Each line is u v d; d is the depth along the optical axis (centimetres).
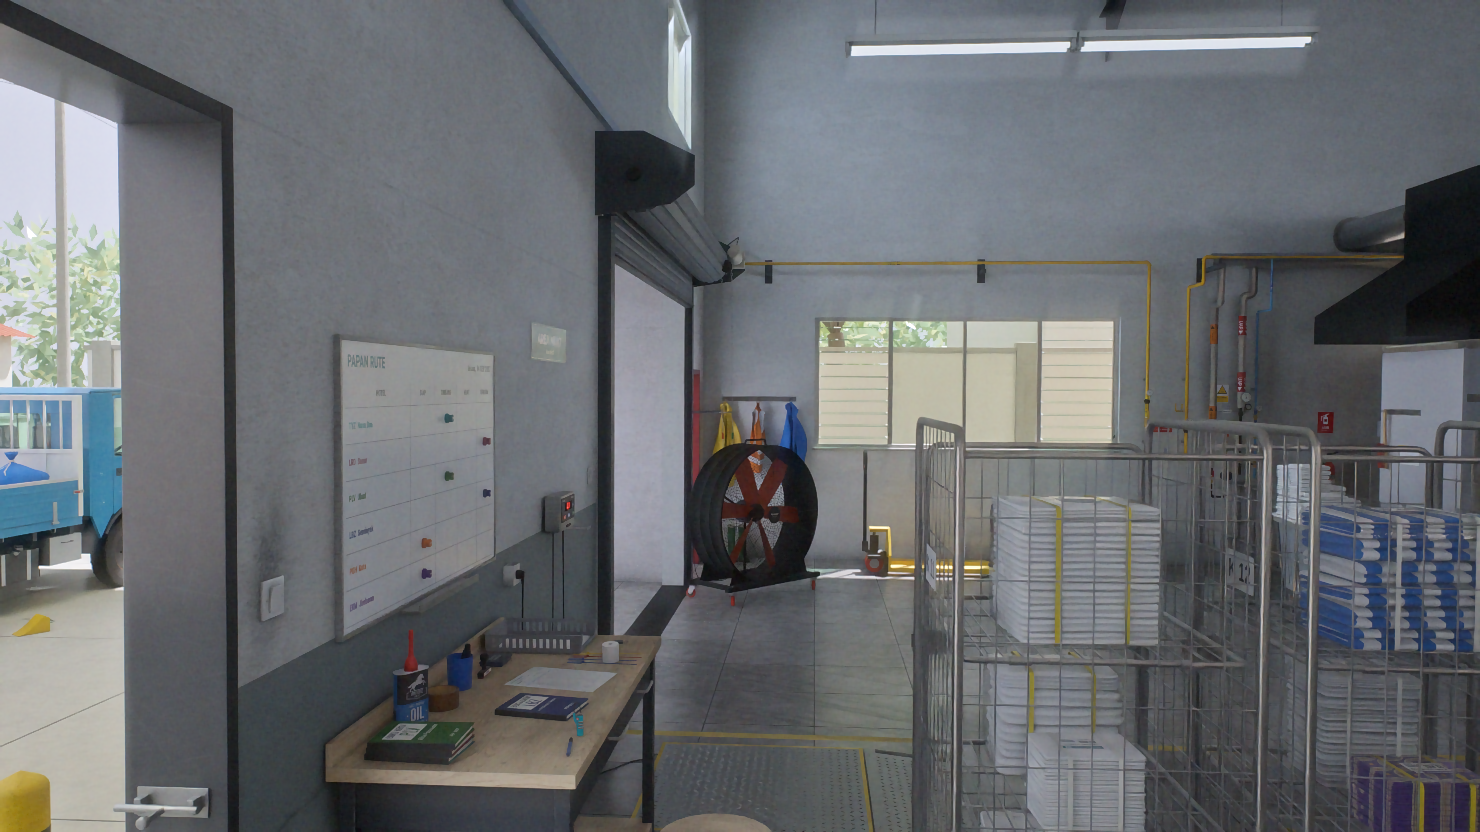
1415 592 242.5
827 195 1069.8
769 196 1074.0
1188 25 1039.6
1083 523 246.8
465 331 344.9
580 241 512.6
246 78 211.8
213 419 203.4
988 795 453.5
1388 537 228.6
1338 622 252.2
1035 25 1050.1
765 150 1072.9
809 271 1073.4
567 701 292.8
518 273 405.9
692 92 971.0
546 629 452.5
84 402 861.6
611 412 557.3
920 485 310.2
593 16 539.1
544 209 444.2
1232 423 275.8
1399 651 229.3
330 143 248.4
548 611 455.7
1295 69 1033.7
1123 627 247.6
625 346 942.9
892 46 548.8
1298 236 1038.1
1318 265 1020.4
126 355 204.3
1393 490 866.8
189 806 202.0
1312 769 230.4
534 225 428.5
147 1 180.6
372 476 270.3
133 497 205.0
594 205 544.4
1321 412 1041.0
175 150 202.4
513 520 401.6
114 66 170.8
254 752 216.7
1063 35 540.7
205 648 204.9
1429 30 1023.8
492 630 360.5
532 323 425.3
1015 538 254.3
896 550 1075.4
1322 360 1039.9
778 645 715.2
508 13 390.7
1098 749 250.0
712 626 771.2
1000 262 1048.0
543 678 320.8
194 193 202.3
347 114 257.3
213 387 203.2
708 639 731.4
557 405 469.0
